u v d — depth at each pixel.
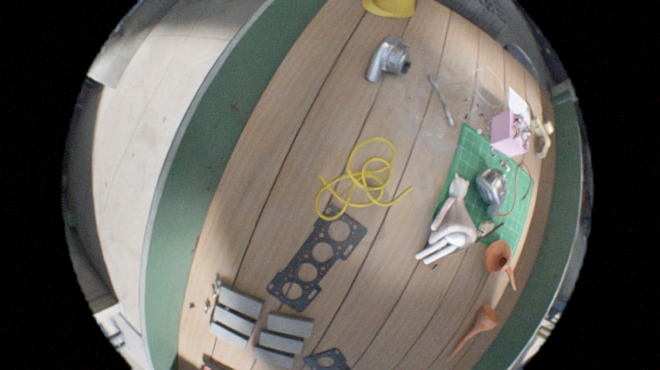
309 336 0.790
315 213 0.847
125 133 1.718
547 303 0.538
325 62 0.869
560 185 0.778
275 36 0.697
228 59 0.533
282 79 0.865
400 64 0.776
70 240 1.183
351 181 0.852
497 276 0.841
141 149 1.713
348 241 0.836
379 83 0.867
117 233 1.679
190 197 0.677
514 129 0.690
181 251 0.721
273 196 0.848
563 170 0.760
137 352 1.600
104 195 1.691
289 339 0.789
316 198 0.835
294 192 0.849
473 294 0.838
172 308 0.725
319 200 0.849
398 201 0.851
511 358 0.537
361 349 0.827
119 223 1.684
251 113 0.867
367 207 0.849
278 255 0.841
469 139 0.858
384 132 0.859
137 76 1.744
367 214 0.848
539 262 0.795
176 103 1.730
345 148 0.856
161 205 0.523
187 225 0.716
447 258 0.844
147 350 0.483
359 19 0.879
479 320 0.757
